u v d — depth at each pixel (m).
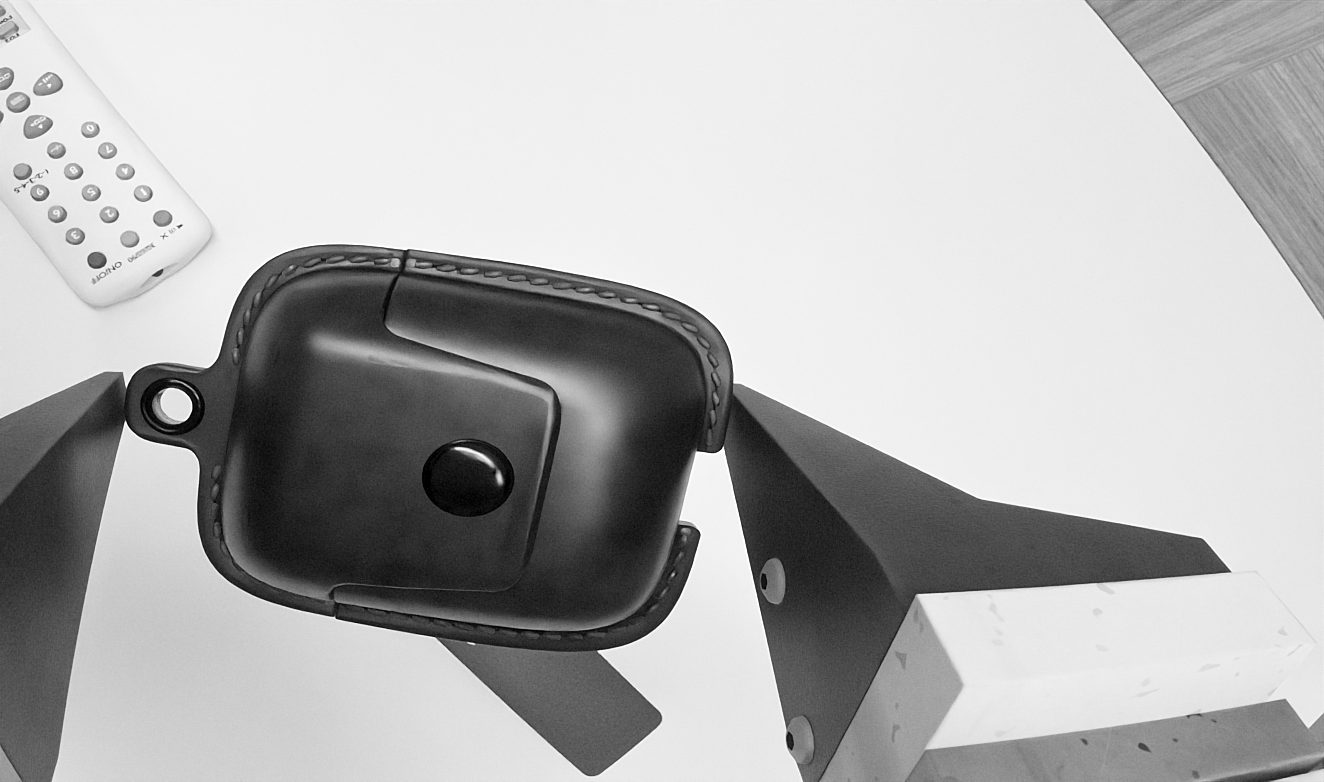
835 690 0.100
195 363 0.333
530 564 0.123
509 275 0.130
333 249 0.126
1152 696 0.084
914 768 0.083
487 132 0.373
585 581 0.125
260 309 0.126
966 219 0.434
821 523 0.106
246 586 0.130
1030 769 0.081
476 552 0.119
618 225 0.385
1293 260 0.493
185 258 0.324
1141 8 0.454
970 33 0.448
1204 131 0.480
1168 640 0.083
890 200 0.423
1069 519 0.104
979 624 0.082
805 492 0.111
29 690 0.089
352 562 0.117
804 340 0.403
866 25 0.431
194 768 0.316
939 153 0.434
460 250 0.365
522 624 0.128
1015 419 0.430
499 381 0.116
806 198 0.411
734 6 0.411
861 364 0.410
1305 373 0.493
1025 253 0.442
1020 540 0.098
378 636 0.341
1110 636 0.083
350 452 0.115
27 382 0.314
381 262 0.127
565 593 0.125
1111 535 0.100
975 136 0.441
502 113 0.376
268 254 0.344
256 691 0.326
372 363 0.114
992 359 0.430
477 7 0.377
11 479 0.090
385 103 0.362
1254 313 0.485
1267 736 0.086
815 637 0.106
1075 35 0.469
